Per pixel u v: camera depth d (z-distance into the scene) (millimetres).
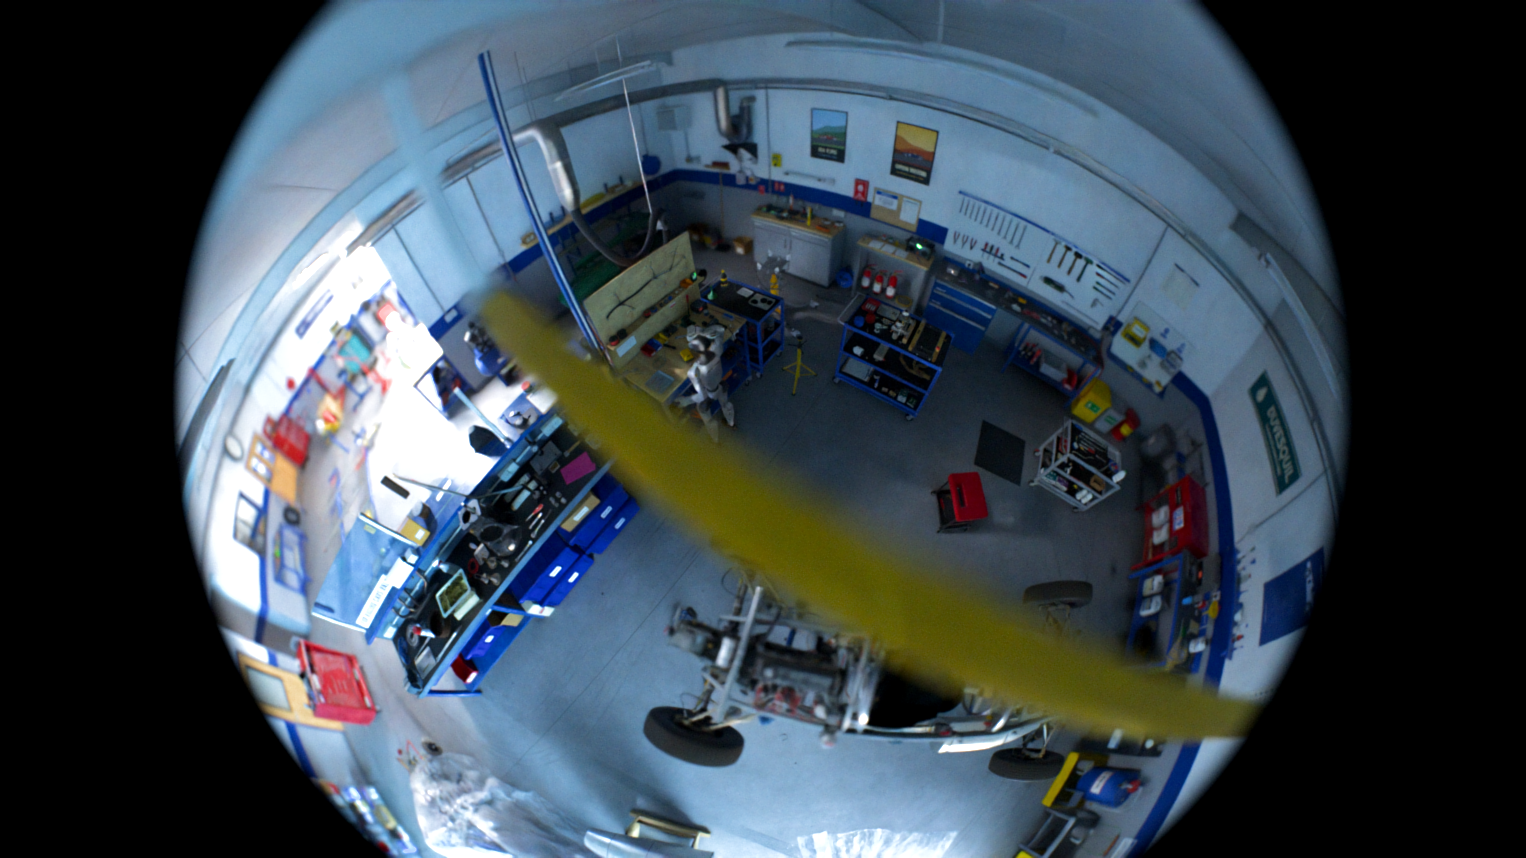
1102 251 2201
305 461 2998
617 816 1137
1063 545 2382
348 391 4335
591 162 3773
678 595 2482
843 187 3821
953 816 985
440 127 1637
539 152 3046
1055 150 1908
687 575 2587
